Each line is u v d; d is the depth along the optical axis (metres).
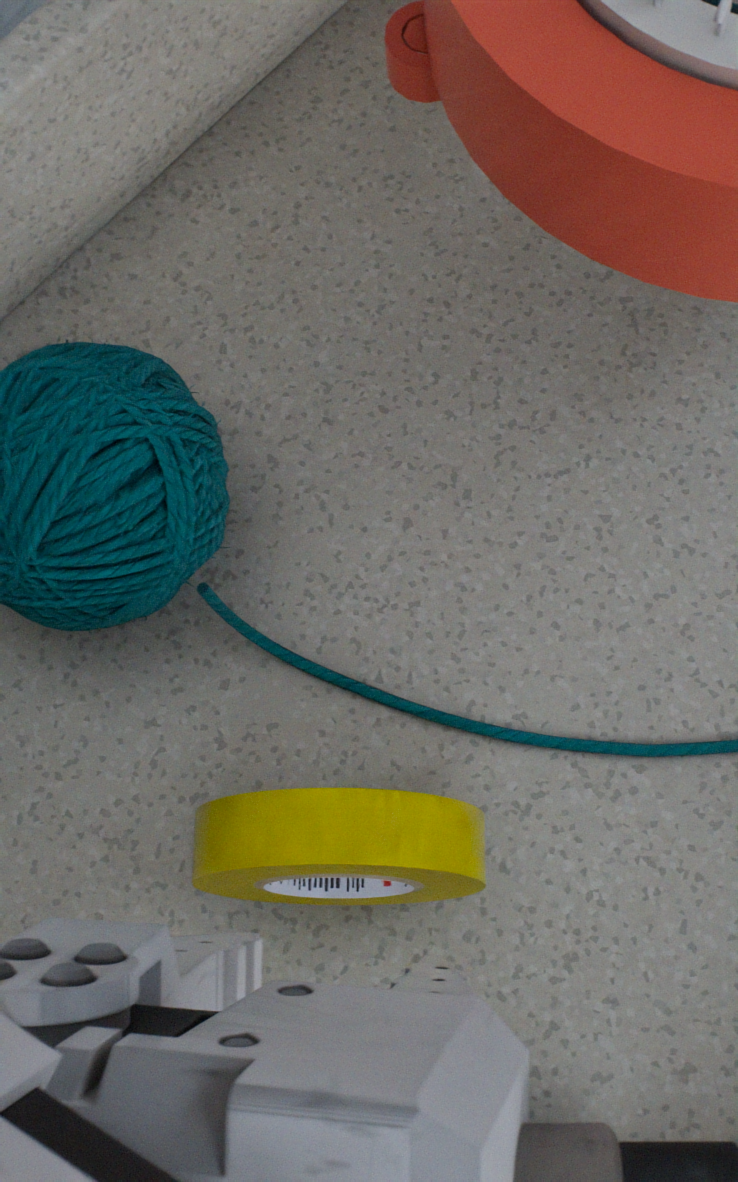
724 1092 0.388
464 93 0.350
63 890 0.416
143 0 0.430
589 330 0.467
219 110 0.497
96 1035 0.163
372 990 0.179
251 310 0.476
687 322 0.466
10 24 0.450
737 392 0.457
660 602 0.435
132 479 0.389
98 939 0.189
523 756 0.422
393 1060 0.153
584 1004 0.398
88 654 0.440
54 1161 0.130
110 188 0.477
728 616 0.432
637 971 0.400
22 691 0.437
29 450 0.380
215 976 0.230
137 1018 0.180
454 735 0.425
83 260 0.486
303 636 0.438
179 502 0.392
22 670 0.439
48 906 0.415
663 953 0.401
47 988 0.166
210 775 0.425
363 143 0.496
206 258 0.484
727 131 0.313
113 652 0.439
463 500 0.450
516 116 0.331
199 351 0.472
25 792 0.427
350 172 0.492
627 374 0.461
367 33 0.511
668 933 0.403
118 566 0.388
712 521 0.443
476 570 0.442
